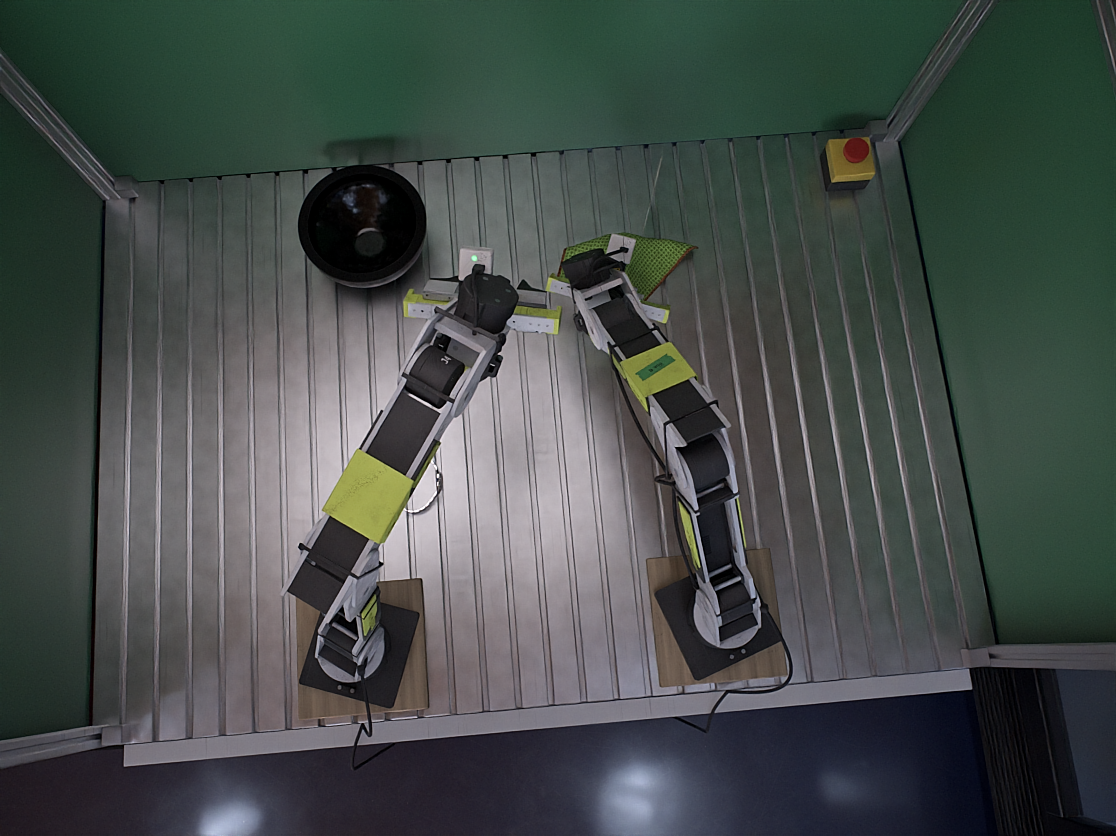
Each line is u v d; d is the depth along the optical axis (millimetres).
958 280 1455
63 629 1334
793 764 2071
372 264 1531
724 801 2052
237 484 1472
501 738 2079
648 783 2060
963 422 1477
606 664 1412
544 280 1569
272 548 1449
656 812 2046
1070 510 1207
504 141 1569
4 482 1213
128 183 1563
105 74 1308
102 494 1467
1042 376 1246
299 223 1472
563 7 1255
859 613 1432
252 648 1418
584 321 1323
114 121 1418
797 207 1604
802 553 1453
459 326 1003
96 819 2034
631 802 2050
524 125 1526
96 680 1401
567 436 1494
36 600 1268
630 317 1241
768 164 1610
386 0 1212
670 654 1404
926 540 1459
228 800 2045
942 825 2043
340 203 1531
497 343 978
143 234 1571
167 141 1482
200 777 2056
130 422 1507
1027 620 1334
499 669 1409
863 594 1443
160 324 1546
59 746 1251
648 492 1474
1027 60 1220
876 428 1501
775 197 1595
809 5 1295
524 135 1556
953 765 2073
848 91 1512
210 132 1468
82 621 1392
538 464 1483
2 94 1283
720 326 1540
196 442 1488
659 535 1458
